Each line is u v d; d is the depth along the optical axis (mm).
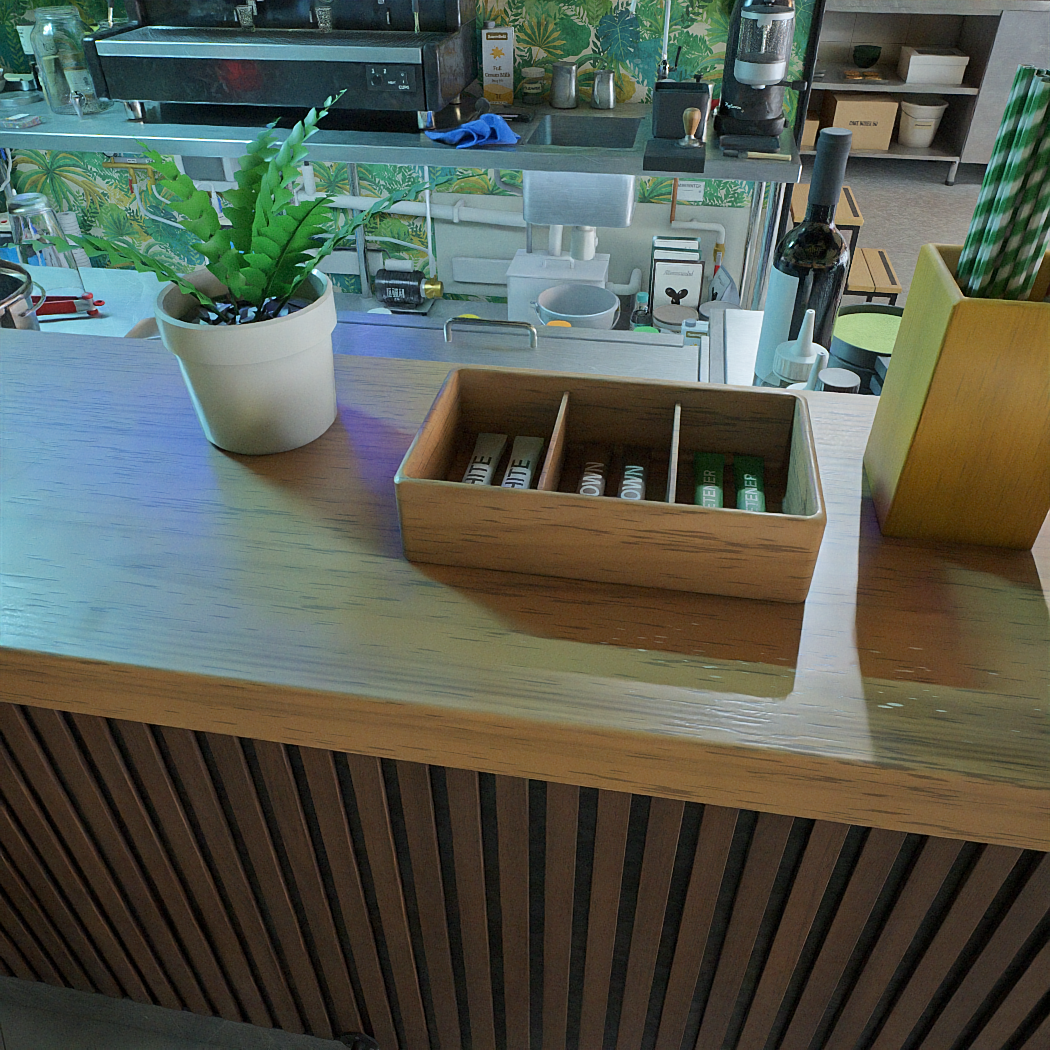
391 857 890
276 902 993
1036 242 379
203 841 955
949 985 873
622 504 393
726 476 490
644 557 408
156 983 1201
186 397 572
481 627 400
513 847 840
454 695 367
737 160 2102
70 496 483
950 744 346
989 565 433
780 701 364
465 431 519
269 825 910
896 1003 896
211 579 427
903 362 443
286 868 960
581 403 494
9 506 476
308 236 456
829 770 342
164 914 1083
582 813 802
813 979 894
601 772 367
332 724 379
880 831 730
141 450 521
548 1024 1065
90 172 3055
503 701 364
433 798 829
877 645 390
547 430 509
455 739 370
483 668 379
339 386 583
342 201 2866
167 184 475
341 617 405
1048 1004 860
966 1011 881
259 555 442
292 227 443
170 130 2360
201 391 491
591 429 504
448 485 404
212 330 456
